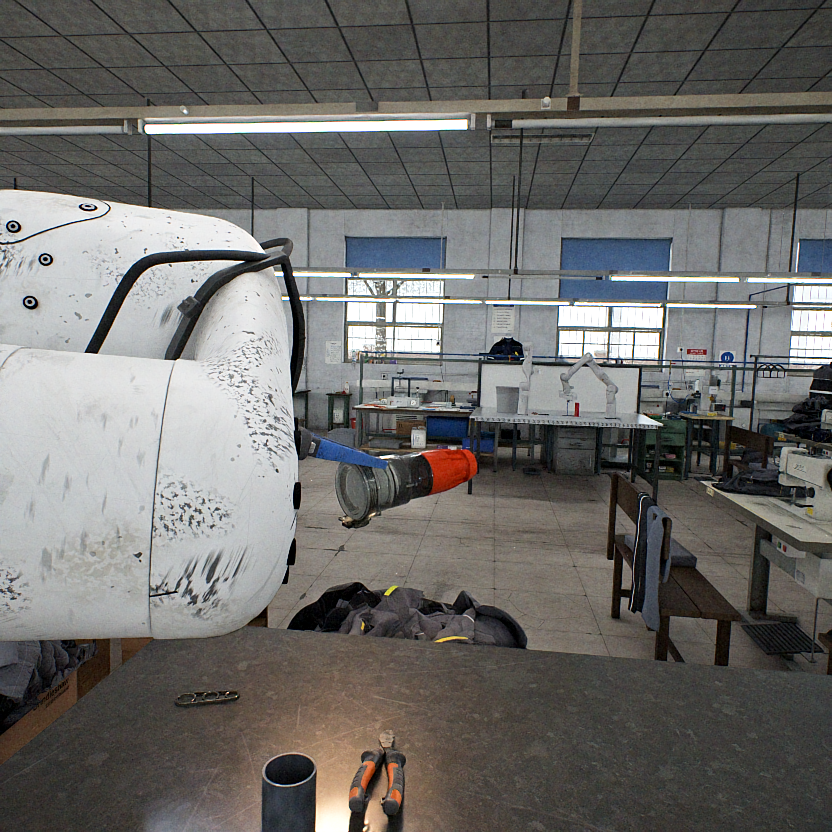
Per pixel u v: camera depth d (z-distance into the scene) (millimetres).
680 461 7925
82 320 240
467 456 825
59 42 5623
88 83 6473
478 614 1722
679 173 8925
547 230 11261
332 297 9748
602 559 4645
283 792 556
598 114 2183
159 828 781
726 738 1003
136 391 173
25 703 1836
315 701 1073
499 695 1109
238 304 224
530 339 11463
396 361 11901
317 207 11621
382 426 11893
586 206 10965
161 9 5022
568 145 7891
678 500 6732
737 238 10768
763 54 5468
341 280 11803
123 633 178
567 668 1213
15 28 5403
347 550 4680
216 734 973
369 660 1222
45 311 236
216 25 5240
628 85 6142
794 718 1066
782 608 3811
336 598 1852
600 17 4948
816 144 7630
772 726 1041
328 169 9210
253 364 195
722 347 10950
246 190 10552
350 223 11690
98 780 864
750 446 6054
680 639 3338
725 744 987
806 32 5095
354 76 6114
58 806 814
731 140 7566
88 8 5045
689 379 11178
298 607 3607
